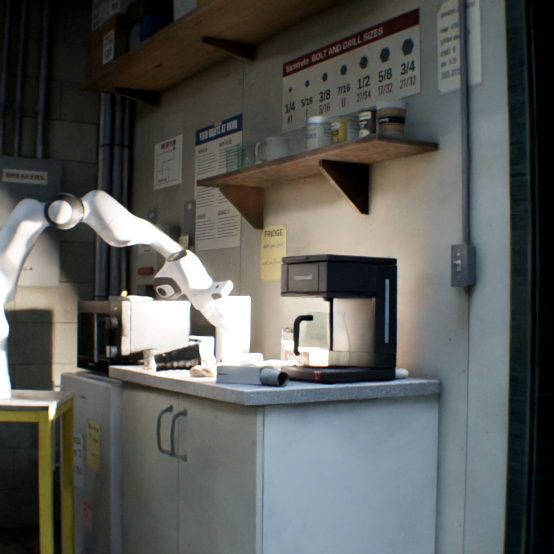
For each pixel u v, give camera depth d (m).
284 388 2.057
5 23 4.017
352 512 2.163
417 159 2.427
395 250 2.502
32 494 4.058
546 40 2.086
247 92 3.269
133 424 2.655
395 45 2.514
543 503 2.047
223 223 3.398
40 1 4.112
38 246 4.001
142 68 3.550
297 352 2.227
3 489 3.981
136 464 2.631
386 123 2.326
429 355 2.366
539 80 2.065
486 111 2.196
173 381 2.320
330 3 2.752
